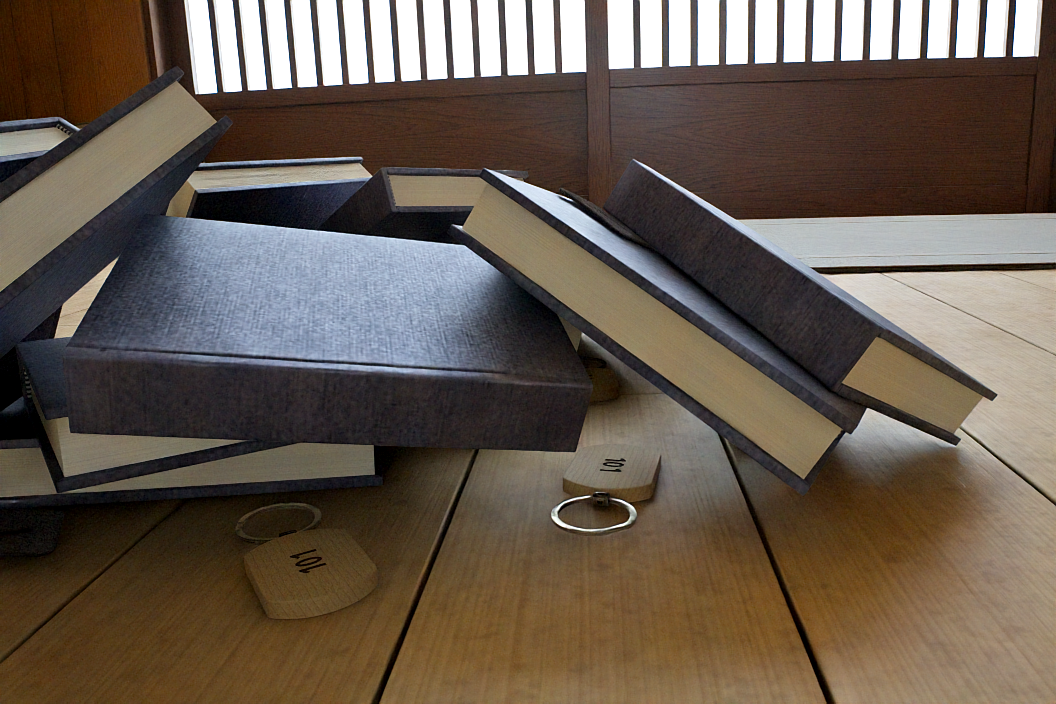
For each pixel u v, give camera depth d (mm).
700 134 1784
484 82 1822
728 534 265
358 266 297
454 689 194
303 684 197
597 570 247
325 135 1891
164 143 271
